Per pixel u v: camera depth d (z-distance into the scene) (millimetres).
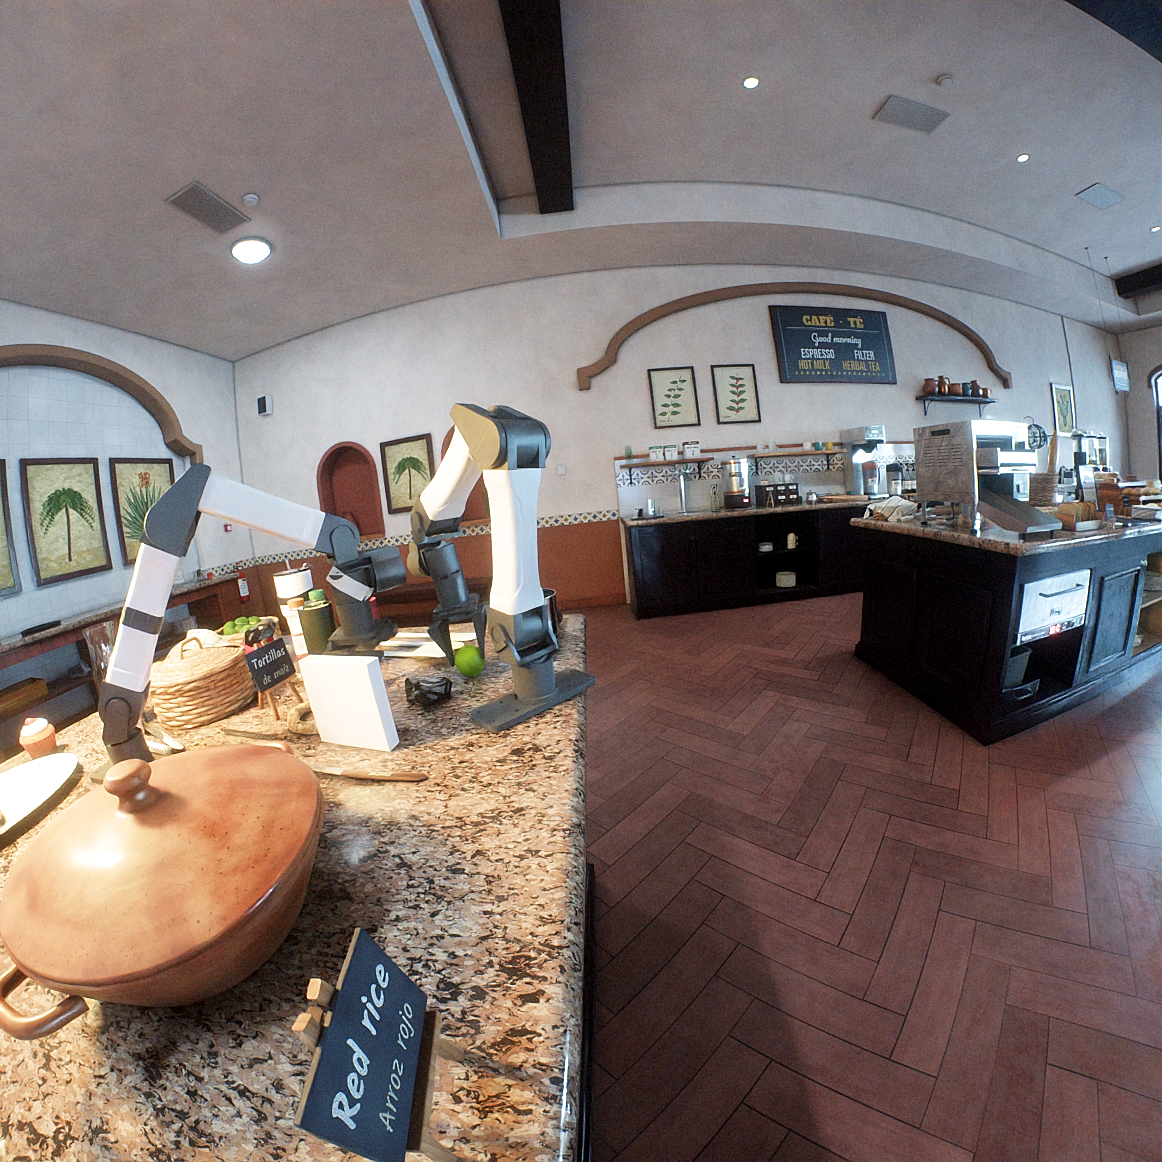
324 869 313
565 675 693
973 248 2707
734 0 1065
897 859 980
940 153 1848
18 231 995
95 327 2338
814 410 4034
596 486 4363
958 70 1014
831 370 3906
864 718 1793
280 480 4584
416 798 422
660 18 1268
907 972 618
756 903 1003
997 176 1807
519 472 545
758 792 1493
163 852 186
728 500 3995
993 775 1129
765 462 4173
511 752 503
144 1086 84
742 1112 437
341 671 510
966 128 1464
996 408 3753
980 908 678
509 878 307
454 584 735
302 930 244
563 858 326
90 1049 87
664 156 2610
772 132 2176
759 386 4042
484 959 231
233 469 4453
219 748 356
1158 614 1199
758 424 4118
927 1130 246
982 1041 353
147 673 434
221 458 4243
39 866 140
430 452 4373
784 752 1703
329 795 426
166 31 560
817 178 2654
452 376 4248
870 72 1329
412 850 343
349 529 605
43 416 2018
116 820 197
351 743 533
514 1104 129
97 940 116
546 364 4166
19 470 1843
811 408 4033
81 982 91
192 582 3613
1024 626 1206
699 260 3751
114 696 390
